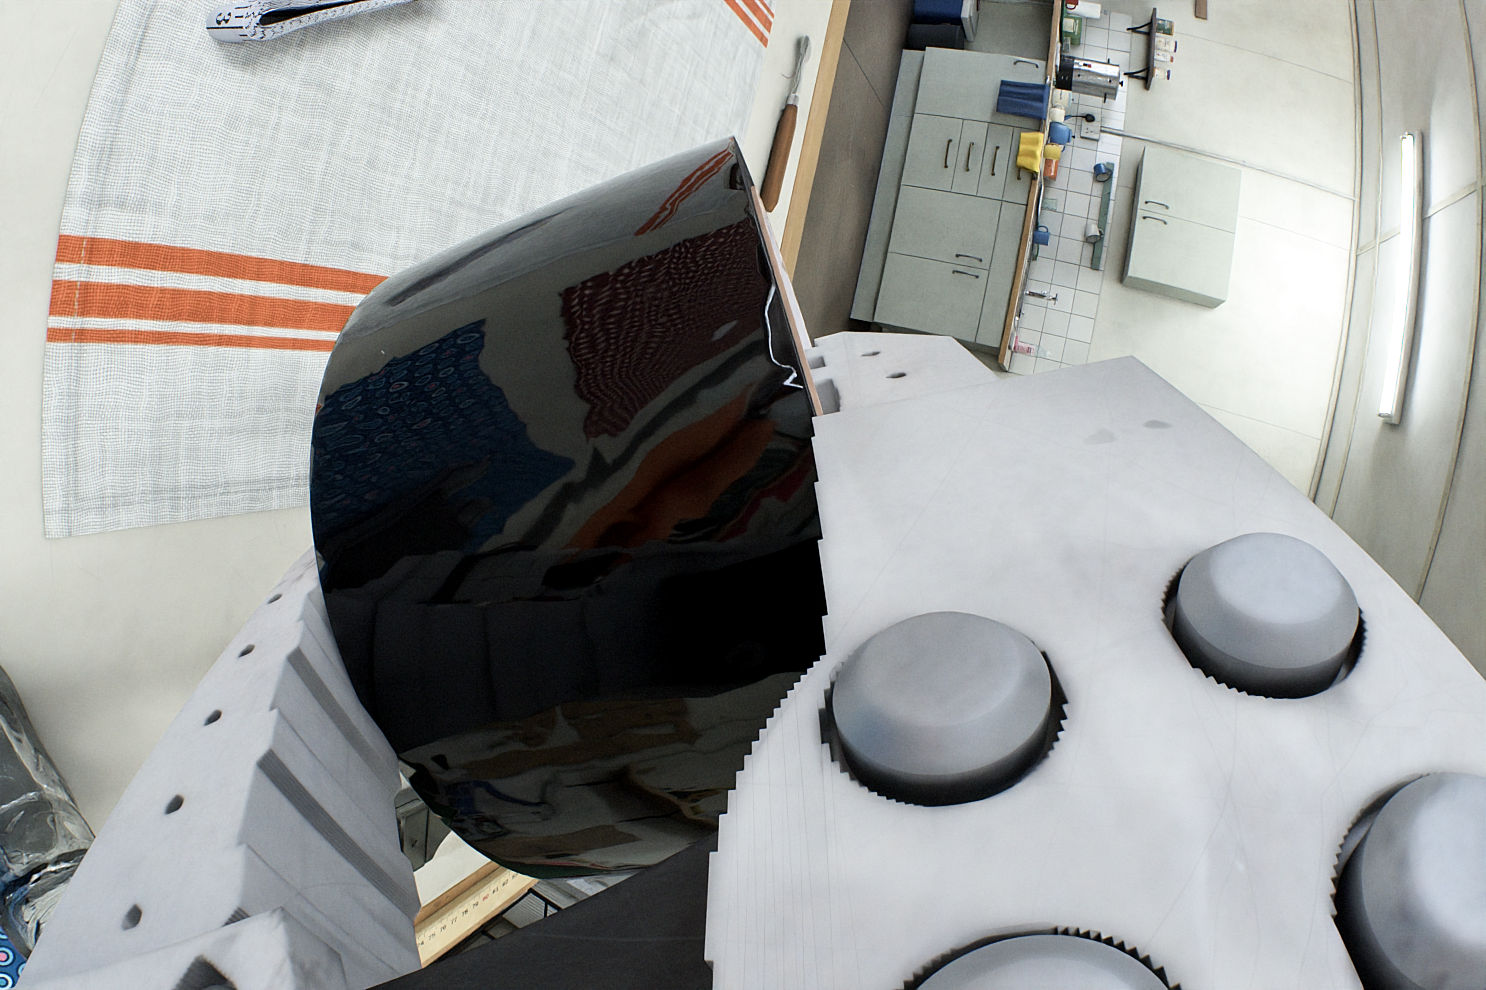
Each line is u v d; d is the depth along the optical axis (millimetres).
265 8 133
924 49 3634
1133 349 3704
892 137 3701
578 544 55
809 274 3144
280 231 183
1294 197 3171
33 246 110
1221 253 3181
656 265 59
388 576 58
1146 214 3339
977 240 3509
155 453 161
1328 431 3203
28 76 91
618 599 54
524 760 59
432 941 323
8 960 99
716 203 61
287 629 52
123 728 158
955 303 3587
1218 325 3473
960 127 3480
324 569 60
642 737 57
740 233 58
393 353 65
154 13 116
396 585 58
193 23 129
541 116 273
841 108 2983
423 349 64
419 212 233
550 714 57
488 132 249
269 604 59
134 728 162
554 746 58
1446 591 1720
